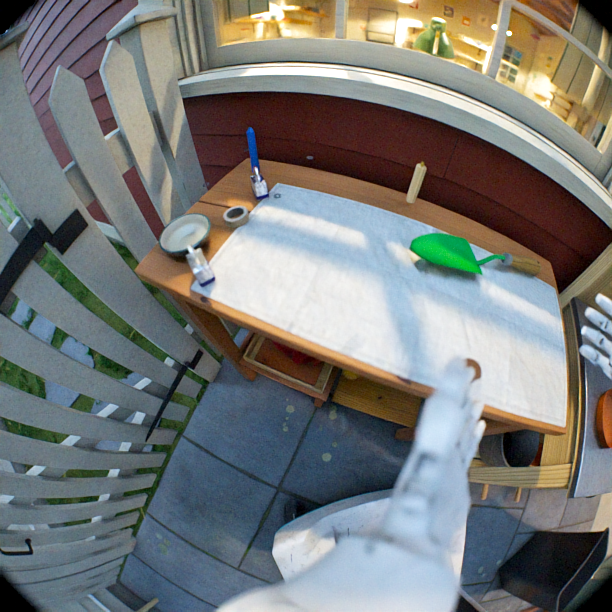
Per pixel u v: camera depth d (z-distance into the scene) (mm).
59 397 877
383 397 767
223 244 369
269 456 851
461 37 1767
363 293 323
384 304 315
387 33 2149
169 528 651
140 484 613
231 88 348
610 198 190
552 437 283
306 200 423
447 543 90
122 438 514
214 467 817
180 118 383
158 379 636
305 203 418
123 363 486
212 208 418
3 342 179
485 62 1932
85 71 325
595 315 143
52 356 287
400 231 385
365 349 284
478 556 532
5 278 170
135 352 520
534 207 332
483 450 601
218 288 326
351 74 293
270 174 473
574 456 192
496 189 356
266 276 336
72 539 253
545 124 233
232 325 1015
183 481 772
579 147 210
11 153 111
